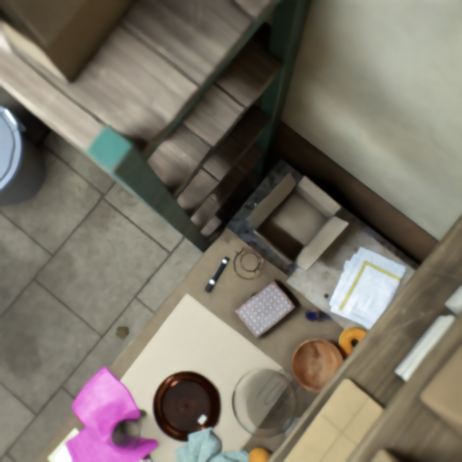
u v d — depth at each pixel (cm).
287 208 192.6
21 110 291.6
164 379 187.1
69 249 281.8
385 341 112.8
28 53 74.4
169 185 110.4
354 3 87.8
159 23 76.5
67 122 75.4
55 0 58.5
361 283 188.0
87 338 276.1
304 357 185.6
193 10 76.5
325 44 105.7
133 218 282.2
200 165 114.7
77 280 279.7
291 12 92.8
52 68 71.9
